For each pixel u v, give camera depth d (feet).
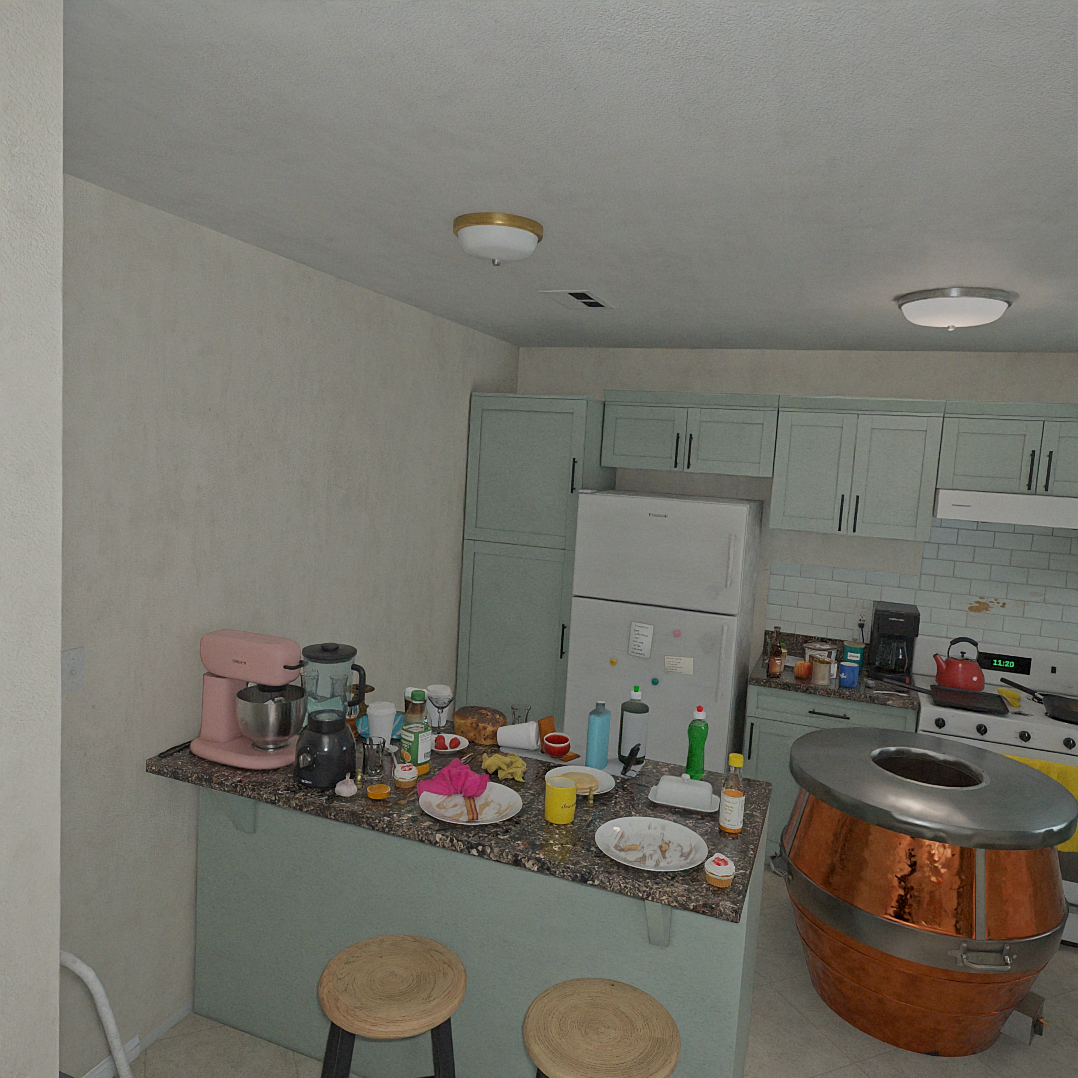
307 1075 7.780
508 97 4.510
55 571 3.764
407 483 11.711
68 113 5.137
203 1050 8.016
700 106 4.475
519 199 6.311
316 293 9.389
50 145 3.554
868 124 4.575
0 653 3.552
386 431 11.059
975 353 12.414
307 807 6.959
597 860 6.212
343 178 6.068
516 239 6.833
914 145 4.827
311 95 4.643
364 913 7.652
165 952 8.123
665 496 12.641
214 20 3.870
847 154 5.024
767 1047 8.534
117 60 4.354
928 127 4.567
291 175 6.073
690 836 6.584
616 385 14.458
